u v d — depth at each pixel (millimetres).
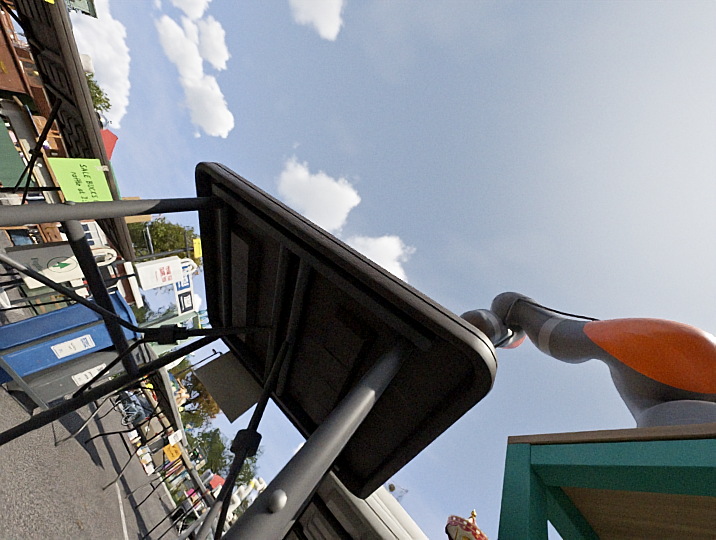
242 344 786
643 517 290
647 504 284
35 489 1234
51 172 2850
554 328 692
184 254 30453
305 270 434
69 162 1066
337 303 440
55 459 1670
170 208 457
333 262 406
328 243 386
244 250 543
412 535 617
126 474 4510
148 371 623
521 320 798
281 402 679
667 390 455
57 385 1657
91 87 44636
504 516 286
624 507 300
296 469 182
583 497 326
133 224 28740
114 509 2496
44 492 1306
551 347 690
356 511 604
